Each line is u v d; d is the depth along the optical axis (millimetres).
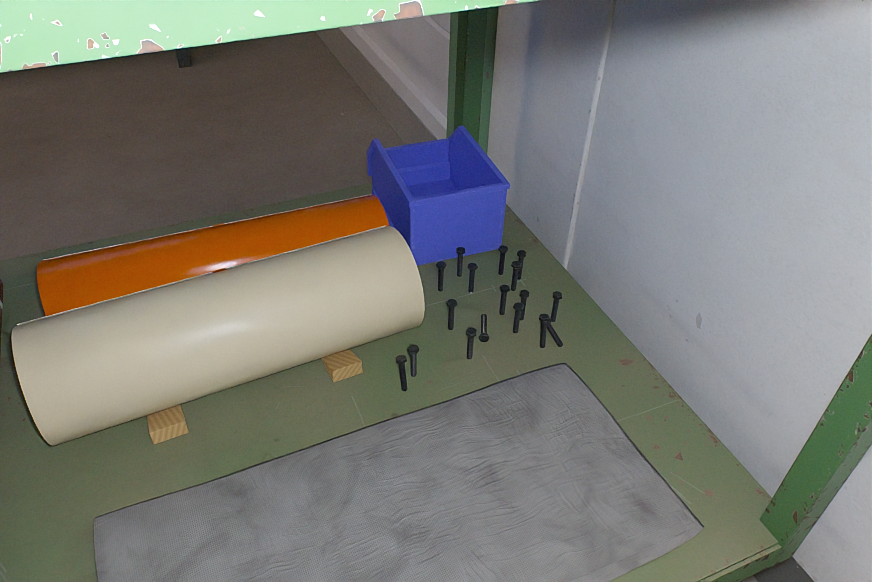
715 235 893
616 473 781
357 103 2090
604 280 1161
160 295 790
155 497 746
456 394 872
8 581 679
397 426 822
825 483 651
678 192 937
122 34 174
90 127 1942
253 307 796
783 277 807
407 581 680
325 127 1972
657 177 970
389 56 1911
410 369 887
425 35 1598
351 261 848
